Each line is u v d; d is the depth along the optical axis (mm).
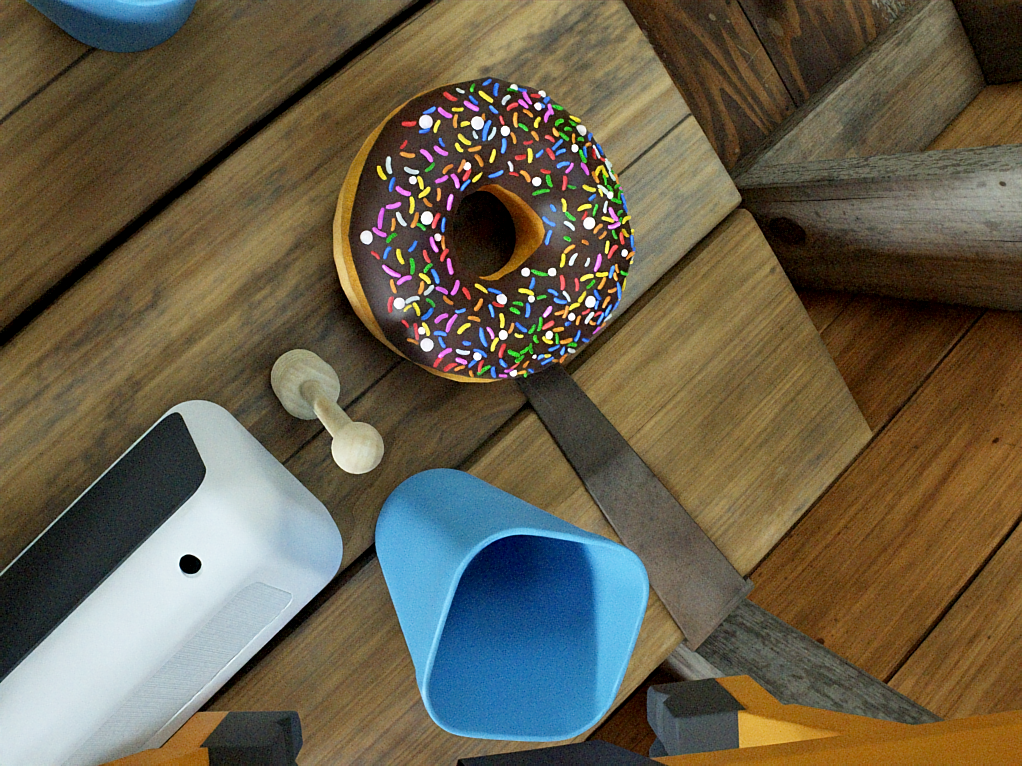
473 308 262
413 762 332
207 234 270
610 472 342
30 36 239
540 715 243
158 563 212
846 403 389
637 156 325
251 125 272
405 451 309
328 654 310
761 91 954
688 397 353
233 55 263
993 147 625
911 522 589
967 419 629
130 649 209
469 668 261
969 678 466
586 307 279
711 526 369
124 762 91
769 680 383
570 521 341
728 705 102
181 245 267
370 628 315
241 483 221
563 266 274
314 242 284
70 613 213
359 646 315
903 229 727
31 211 248
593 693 245
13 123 242
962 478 588
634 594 241
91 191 254
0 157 242
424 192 246
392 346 282
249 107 268
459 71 293
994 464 578
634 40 316
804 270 907
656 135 326
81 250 256
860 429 395
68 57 244
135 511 232
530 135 255
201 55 259
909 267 757
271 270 280
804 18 962
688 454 357
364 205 249
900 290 793
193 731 103
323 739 315
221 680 256
